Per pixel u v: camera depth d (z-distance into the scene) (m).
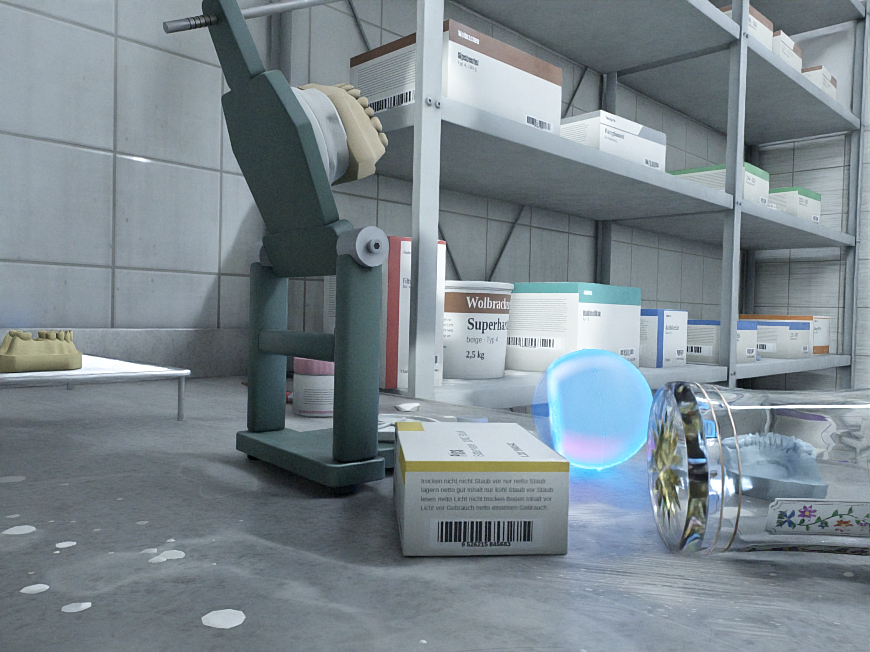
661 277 2.001
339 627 0.224
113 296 0.917
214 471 0.431
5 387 0.818
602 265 1.743
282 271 0.457
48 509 0.345
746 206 1.553
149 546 0.295
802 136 2.262
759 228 1.807
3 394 0.766
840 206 2.237
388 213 1.253
